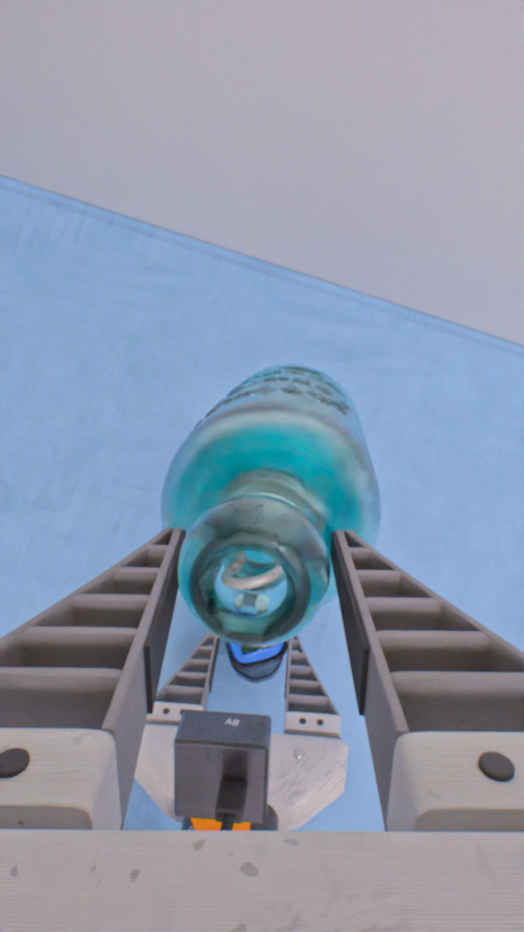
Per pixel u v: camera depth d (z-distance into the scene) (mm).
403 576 132
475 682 97
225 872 61
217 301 557
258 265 564
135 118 412
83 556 521
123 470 532
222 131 399
